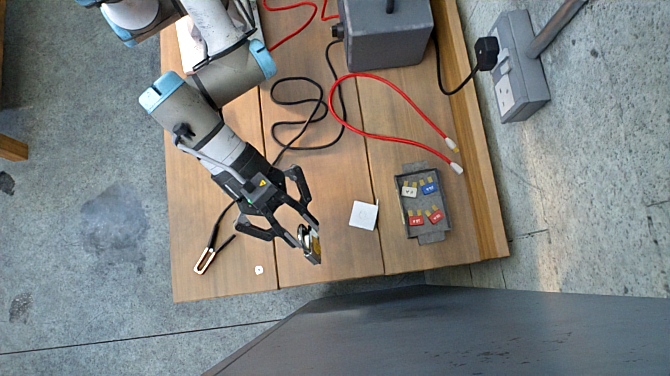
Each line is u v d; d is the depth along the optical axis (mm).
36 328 1677
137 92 1876
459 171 876
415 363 284
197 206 877
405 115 913
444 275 1373
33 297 1701
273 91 926
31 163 1815
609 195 499
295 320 761
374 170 889
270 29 956
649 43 404
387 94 923
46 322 1681
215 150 564
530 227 721
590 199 538
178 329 1673
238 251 858
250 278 847
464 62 827
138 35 754
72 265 1726
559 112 584
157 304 1693
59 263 1728
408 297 974
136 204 1775
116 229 1754
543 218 671
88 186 1792
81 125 1847
